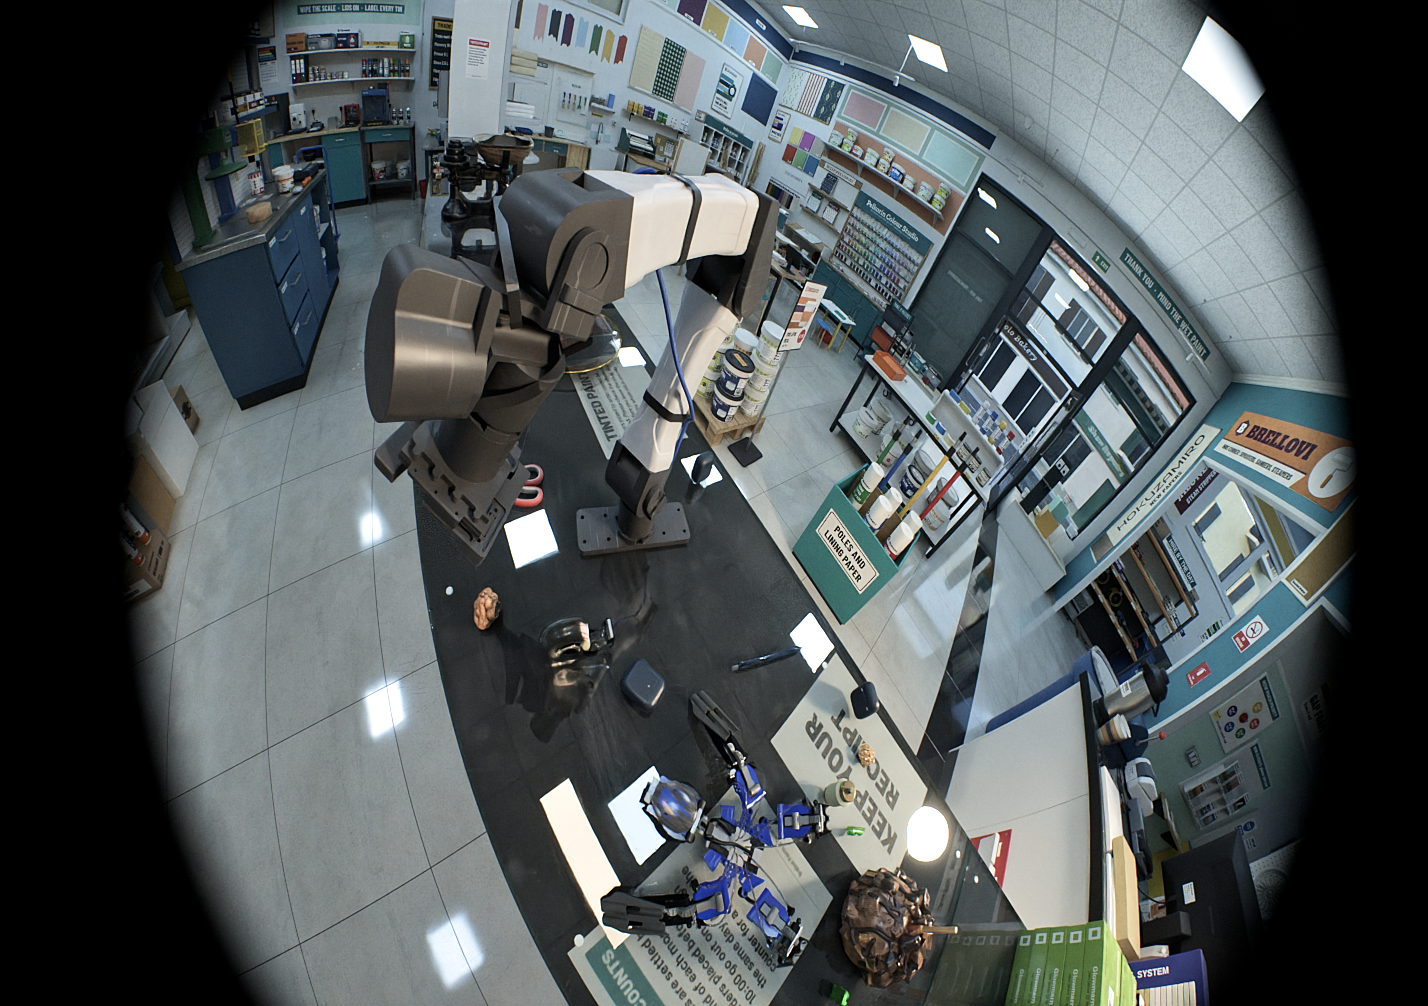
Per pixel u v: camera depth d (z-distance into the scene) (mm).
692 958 265
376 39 1465
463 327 127
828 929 326
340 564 921
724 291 345
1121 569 3330
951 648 2374
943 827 465
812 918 330
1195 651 1320
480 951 591
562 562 470
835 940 319
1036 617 3534
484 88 1708
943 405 2798
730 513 677
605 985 219
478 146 771
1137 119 1196
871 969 258
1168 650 2968
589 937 241
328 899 391
